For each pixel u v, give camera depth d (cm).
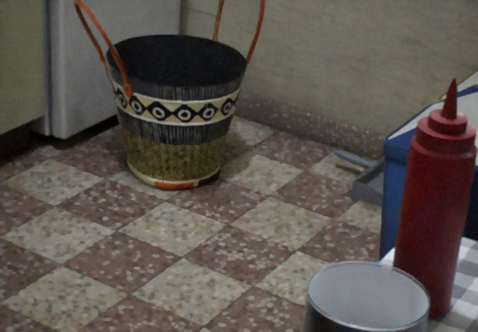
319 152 295.9
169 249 241.3
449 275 85.5
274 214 260.2
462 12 264.5
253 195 268.9
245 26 303.6
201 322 215.1
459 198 82.1
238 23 304.6
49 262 232.7
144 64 282.2
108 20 283.1
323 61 292.8
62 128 280.2
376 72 284.5
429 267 84.5
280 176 280.1
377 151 292.2
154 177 267.7
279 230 252.8
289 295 226.6
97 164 279.6
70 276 228.0
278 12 295.5
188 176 267.0
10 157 280.2
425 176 81.4
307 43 293.7
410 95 281.1
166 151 261.0
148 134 259.4
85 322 212.4
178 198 264.8
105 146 290.3
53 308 216.3
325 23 288.2
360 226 257.3
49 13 268.0
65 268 230.8
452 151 80.2
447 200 81.7
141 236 246.0
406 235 84.5
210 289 226.8
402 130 223.3
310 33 292.0
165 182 266.9
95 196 262.9
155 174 267.0
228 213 259.1
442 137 79.9
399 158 218.6
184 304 220.8
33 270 229.2
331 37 288.6
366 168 279.5
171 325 213.4
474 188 213.0
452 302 89.7
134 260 235.8
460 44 267.9
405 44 276.7
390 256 96.1
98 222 250.8
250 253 241.9
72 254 236.4
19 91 266.0
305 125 302.8
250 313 219.3
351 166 288.7
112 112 297.0
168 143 259.0
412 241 84.2
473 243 99.1
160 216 255.5
